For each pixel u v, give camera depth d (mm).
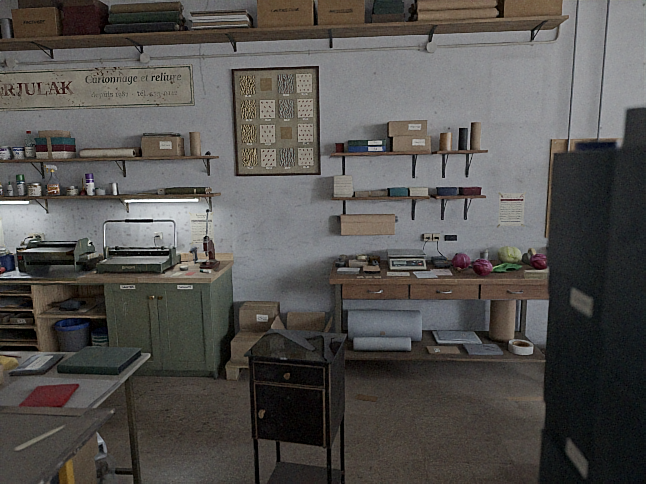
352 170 4122
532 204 4053
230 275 4300
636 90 3844
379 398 3490
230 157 4185
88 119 4226
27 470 1352
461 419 3185
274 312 4082
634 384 552
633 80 3834
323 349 2156
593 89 3868
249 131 4118
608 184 732
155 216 4325
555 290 939
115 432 3106
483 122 3975
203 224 4302
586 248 803
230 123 4136
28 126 4278
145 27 3763
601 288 754
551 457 955
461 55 3902
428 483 2556
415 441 2943
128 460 2806
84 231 4400
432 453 2819
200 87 4105
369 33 3828
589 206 792
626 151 560
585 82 3864
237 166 4171
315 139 4091
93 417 1638
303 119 4071
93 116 4218
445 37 3889
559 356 921
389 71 3965
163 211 4311
